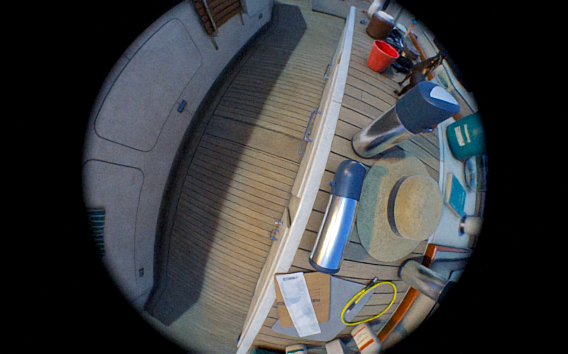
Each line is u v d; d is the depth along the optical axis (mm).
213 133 964
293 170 921
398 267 272
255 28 987
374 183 300
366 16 459
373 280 264
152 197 699
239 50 995
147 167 614
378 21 304
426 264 249
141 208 607
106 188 336
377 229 280
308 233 294
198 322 714
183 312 726
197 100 854
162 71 461
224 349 648
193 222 870
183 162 934
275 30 1168
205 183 911
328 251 223
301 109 987
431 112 101
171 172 844
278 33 1154
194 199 895
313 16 1249
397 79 364
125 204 472
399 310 233
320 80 1032
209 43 651
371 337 170
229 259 834
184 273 804
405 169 299
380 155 319
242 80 1037
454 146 294
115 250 364
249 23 862
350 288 266
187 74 642
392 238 272
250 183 910
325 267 215
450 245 268
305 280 269
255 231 865
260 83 1028
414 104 119
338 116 340
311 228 296
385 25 302
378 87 353
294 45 1111
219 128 969
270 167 925
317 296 261
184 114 789
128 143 435
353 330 234
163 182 784
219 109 996
